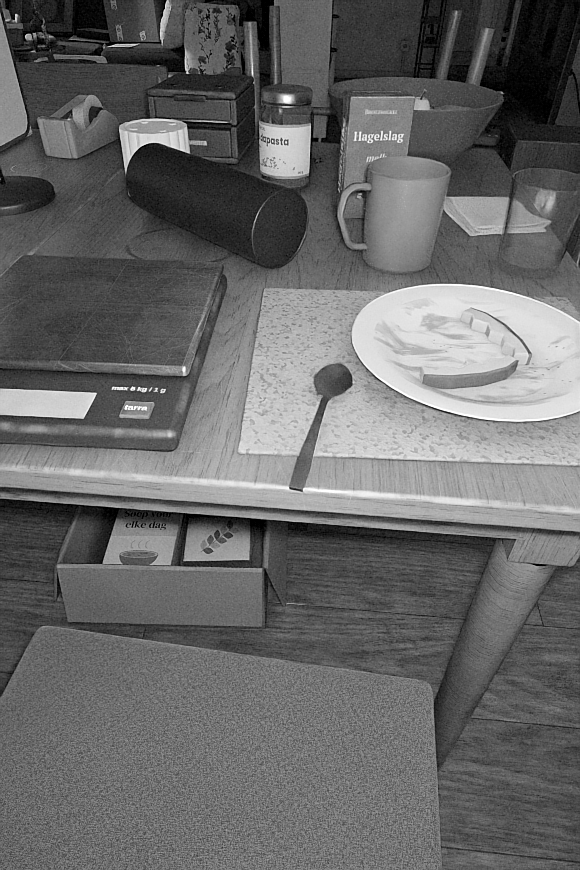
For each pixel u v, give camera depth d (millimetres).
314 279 575
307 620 1107
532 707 986
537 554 456
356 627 1097
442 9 5481
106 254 613
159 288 482
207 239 621
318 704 536
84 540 1082
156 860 442
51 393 384
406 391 394
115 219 693
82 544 1072
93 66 1316
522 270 599
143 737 510
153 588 976
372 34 5660
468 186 814
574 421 401
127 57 4337
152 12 4348
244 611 996
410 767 496
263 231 555
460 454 372
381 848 450
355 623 1104
